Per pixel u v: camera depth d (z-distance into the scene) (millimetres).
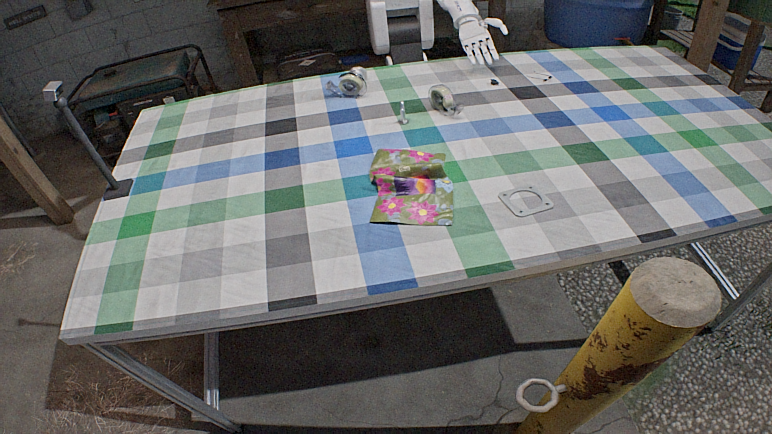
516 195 808
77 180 2314
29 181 1771
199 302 682
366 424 1254
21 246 1942
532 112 1012
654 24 2631
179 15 2365
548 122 977
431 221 772
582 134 936
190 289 702
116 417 1279
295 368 1409
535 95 1070
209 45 2577
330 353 1443
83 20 2205
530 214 768
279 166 926
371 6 1350
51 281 1752
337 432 1239
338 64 2404
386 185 826
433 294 722
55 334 1539
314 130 1017
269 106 1124
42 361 1443
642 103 1025
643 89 1078
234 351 1467
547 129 957
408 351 1429
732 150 870
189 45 2316
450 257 714
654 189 794
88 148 803
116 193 893
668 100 1033
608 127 952
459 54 2576
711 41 1814
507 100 1058
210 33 2512
